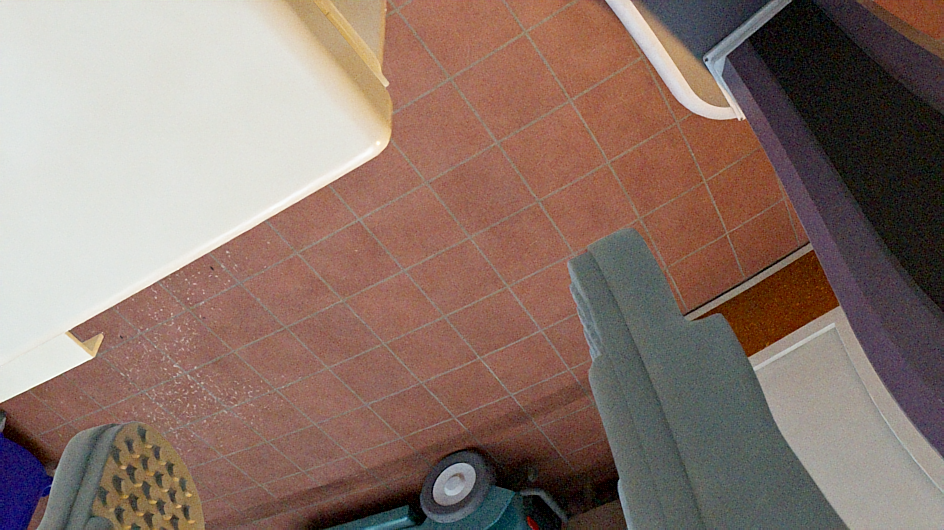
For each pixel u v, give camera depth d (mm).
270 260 1596
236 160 426
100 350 1879
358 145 404
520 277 1483
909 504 836
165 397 1930
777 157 707
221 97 405
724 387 61
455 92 1296
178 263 480
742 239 1306
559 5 1163
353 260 1550
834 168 605
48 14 399
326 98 393
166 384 1899
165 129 424
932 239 476
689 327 71
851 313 517
